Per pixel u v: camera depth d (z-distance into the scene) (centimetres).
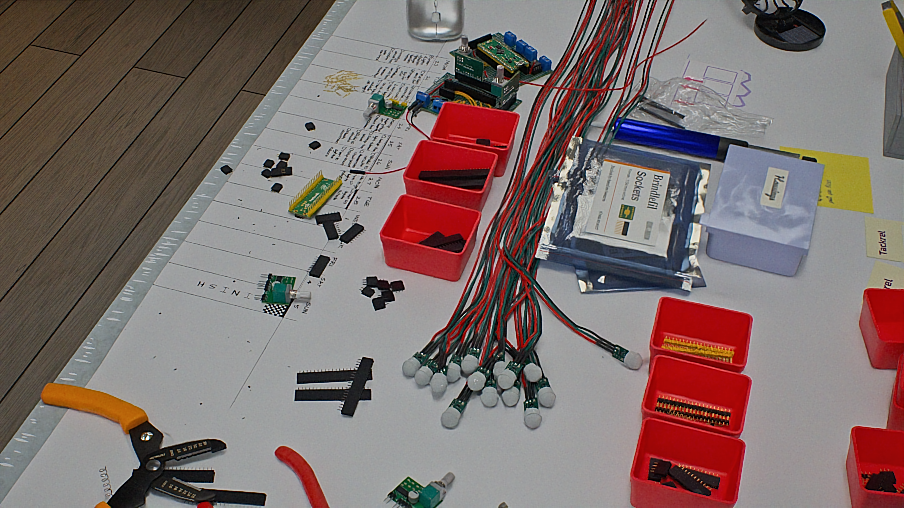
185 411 85.8
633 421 86.2
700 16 124.9
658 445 83.3
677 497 78.5
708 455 82.5
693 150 107.3
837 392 88.7
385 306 93.6
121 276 203.4
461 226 98.3
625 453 84.2
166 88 241.9
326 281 95.6
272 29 258.1
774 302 95.2
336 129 109.7
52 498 80.2
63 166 223.6
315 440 84.3
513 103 112.6
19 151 226.4
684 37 122.0
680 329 91.8
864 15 125.9
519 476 82.5
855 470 80.1
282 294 92.9
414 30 119.5
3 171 222.1
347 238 98.9
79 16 259.8
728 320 90.2
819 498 81.9
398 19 123.0
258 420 85.4
